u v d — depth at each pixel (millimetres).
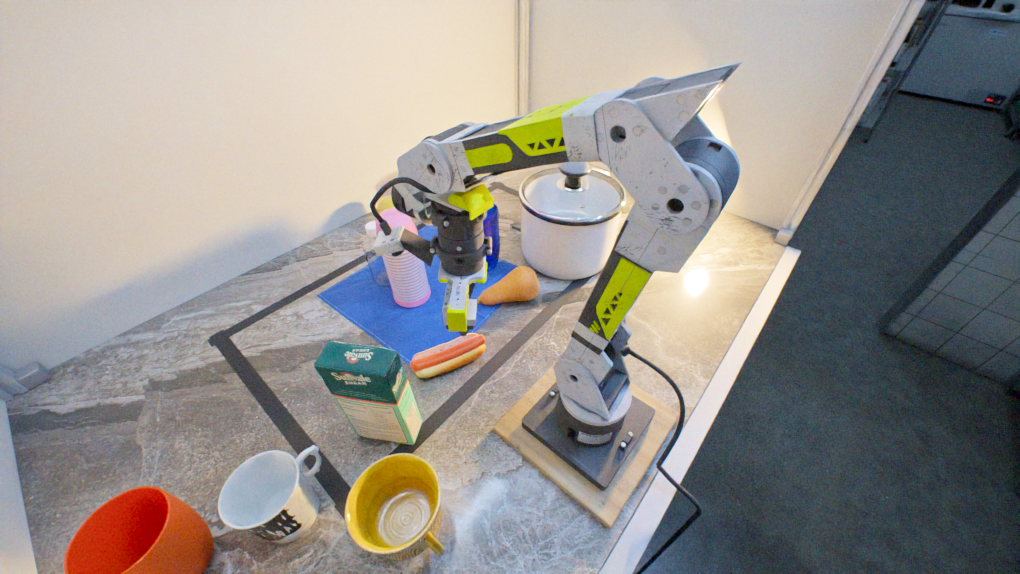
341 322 729
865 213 2619
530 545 465
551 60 1111
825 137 792
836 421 1515
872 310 1954
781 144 850
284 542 464
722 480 1357
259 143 746
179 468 531
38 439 559
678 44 880
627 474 514
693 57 874
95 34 529
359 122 880
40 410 594
